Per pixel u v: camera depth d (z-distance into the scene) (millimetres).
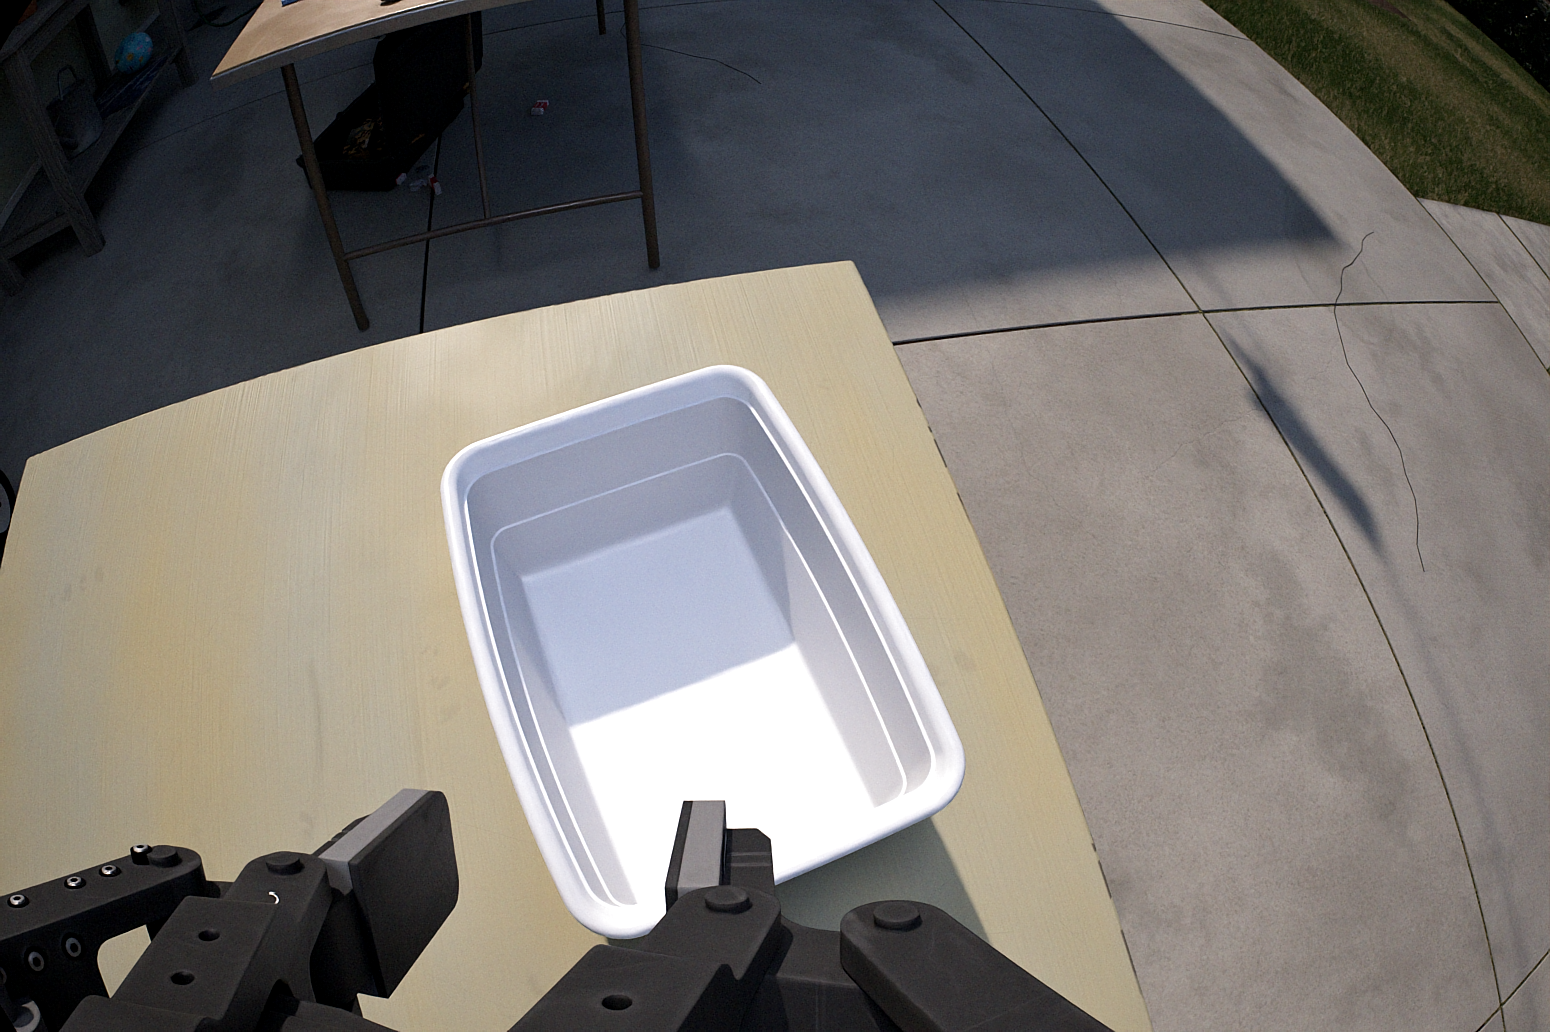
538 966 354
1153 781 1181
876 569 363
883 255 1753
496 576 407
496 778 404
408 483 493
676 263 1699
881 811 316
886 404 548
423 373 540
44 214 1534
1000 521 1413
